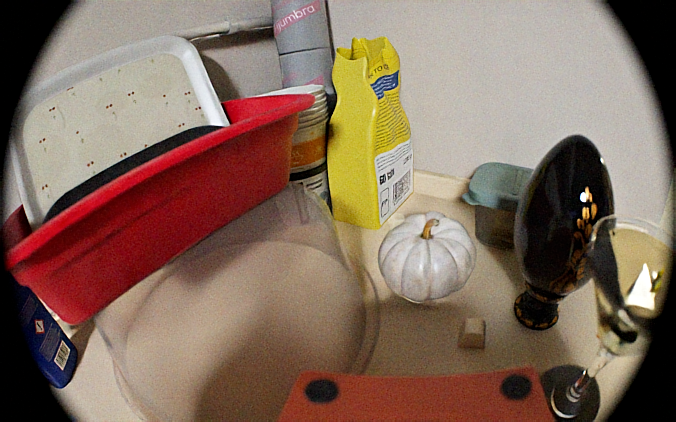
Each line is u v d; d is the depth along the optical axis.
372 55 0.458
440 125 0.470
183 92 0.350
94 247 0.161
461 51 0.387
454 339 0.265
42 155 0.210
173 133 0.337
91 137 0.259
